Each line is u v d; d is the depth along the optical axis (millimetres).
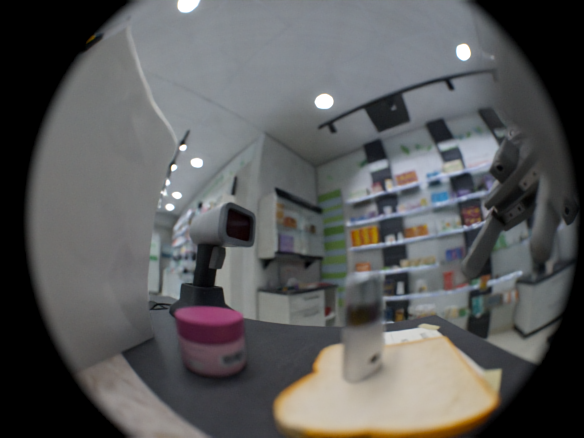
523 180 54
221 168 2943
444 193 1487
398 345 107
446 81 976
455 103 1282
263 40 933
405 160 2017
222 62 1083
